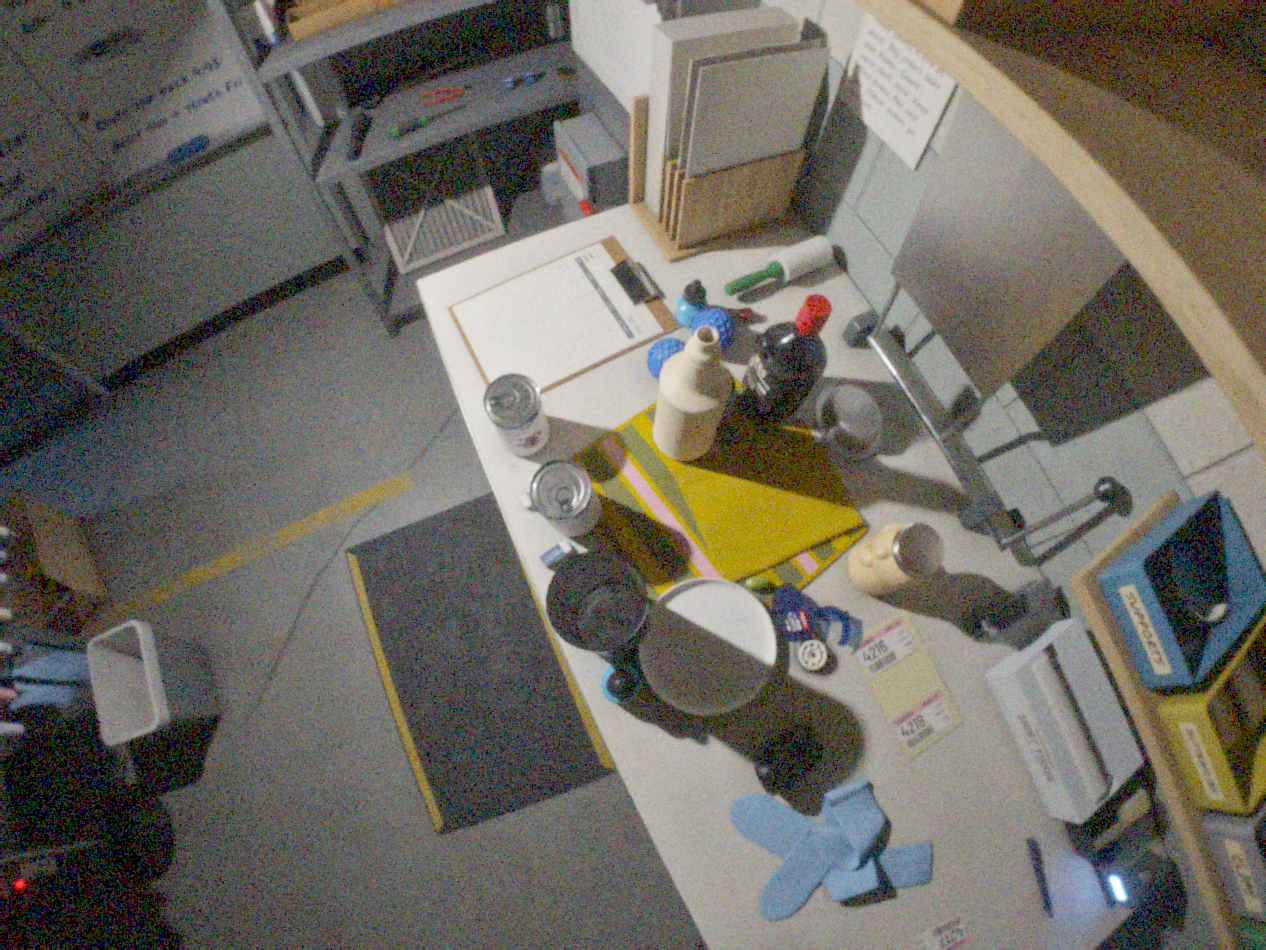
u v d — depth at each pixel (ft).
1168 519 1.504
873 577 2.292
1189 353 1.421
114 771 4.534
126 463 5.906
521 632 5.236
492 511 5.678
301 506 5.717
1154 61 0.724
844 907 1.962
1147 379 1.626
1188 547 1.530
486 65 4.822
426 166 5.652
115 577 5.364
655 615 2.426
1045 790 2.047
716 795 2.175
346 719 4.919
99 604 5.186
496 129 6.077
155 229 4.896
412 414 6.110
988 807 2.088
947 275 1.921
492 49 4.715
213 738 4.770
